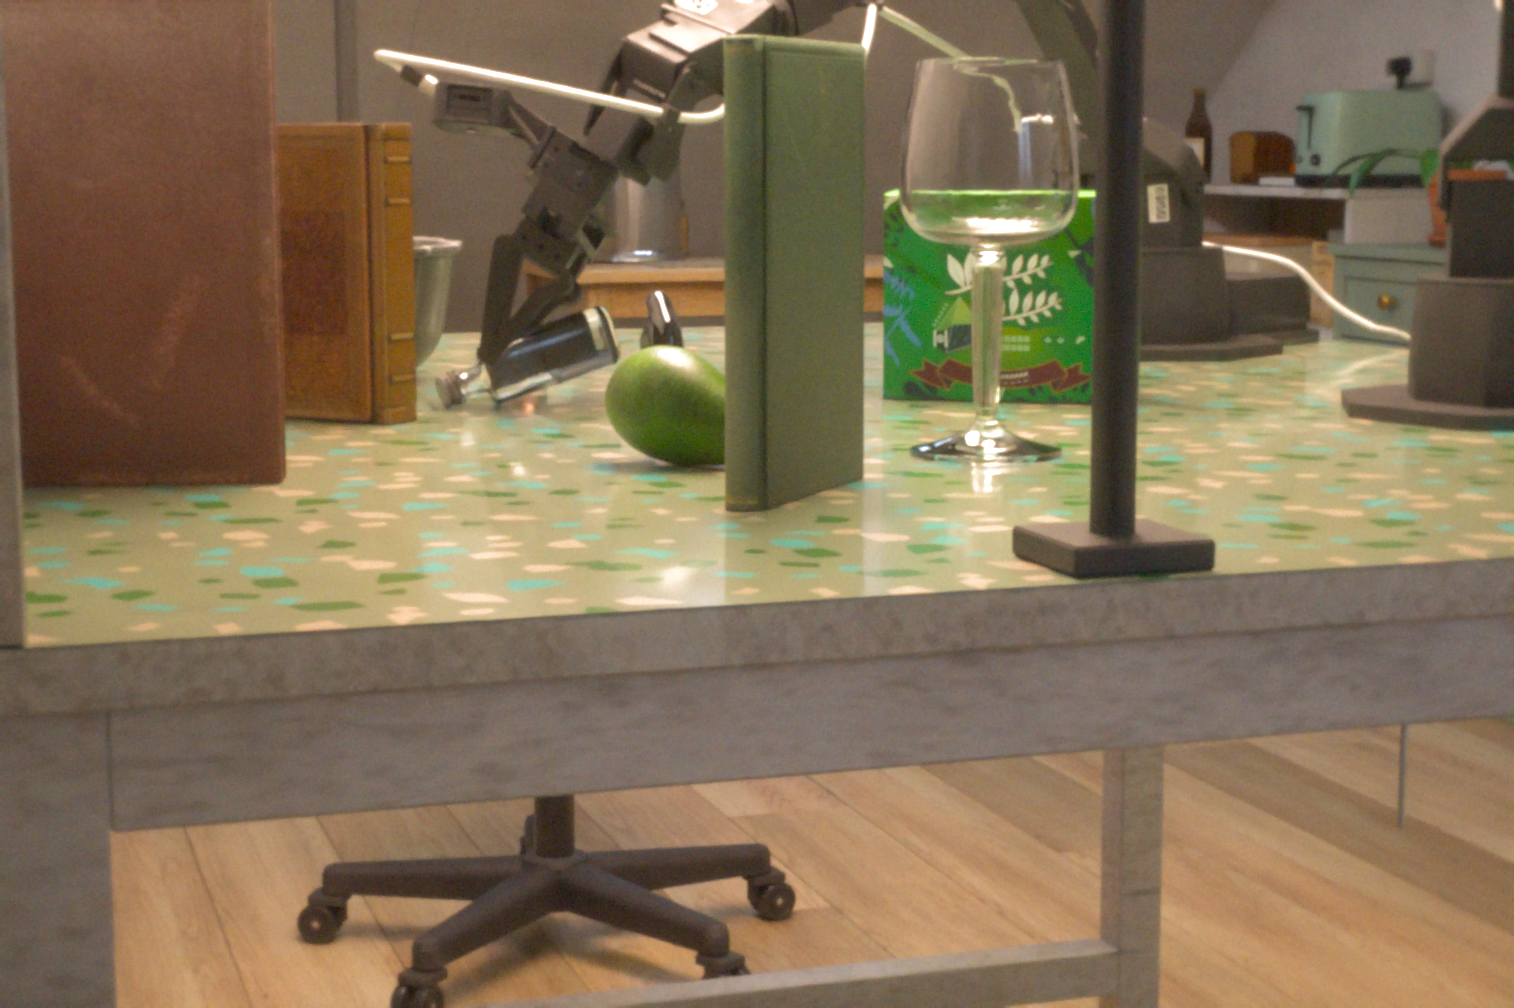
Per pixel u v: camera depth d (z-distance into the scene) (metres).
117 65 1.188
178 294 1.205
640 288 4.873
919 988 2.354
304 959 3.085
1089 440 1.393
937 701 0.940
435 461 1.306
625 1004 2.265
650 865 3.136
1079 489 1.196
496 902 2.958
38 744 0.839
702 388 1.263
